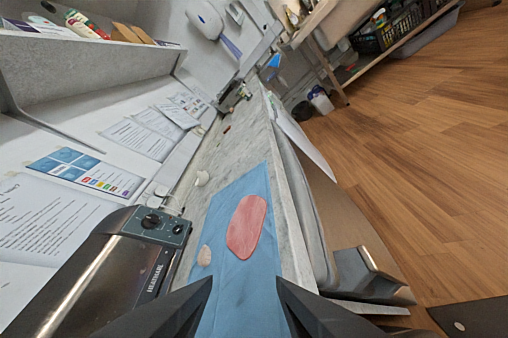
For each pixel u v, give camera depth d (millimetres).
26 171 417
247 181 337
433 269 551
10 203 366
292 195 275
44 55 448
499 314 422
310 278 155
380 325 529
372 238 528
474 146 652
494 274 464
